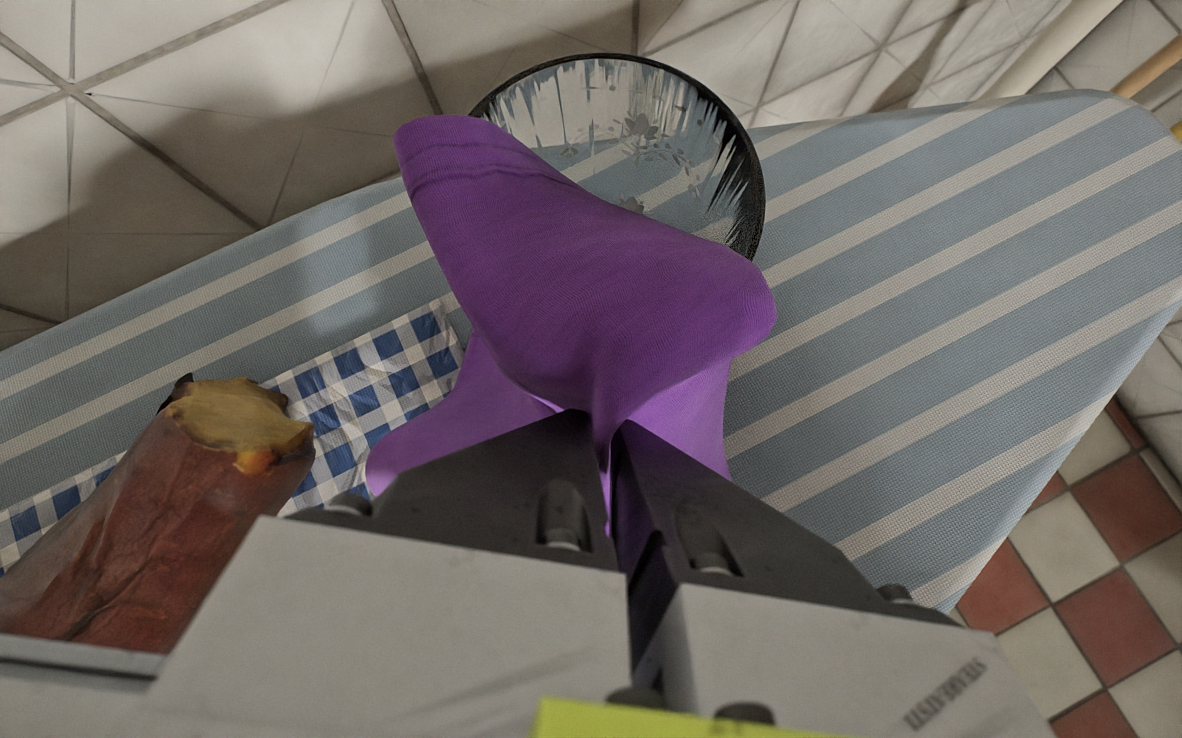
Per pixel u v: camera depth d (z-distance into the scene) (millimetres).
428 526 71
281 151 351
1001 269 264
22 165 284
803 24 490
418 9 308
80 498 256
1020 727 63
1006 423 249
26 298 361
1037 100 284
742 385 257
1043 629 1012
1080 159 275
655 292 117
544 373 120
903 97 747
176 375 269
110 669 61
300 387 263
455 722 51
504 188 138
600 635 61
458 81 367
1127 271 261
